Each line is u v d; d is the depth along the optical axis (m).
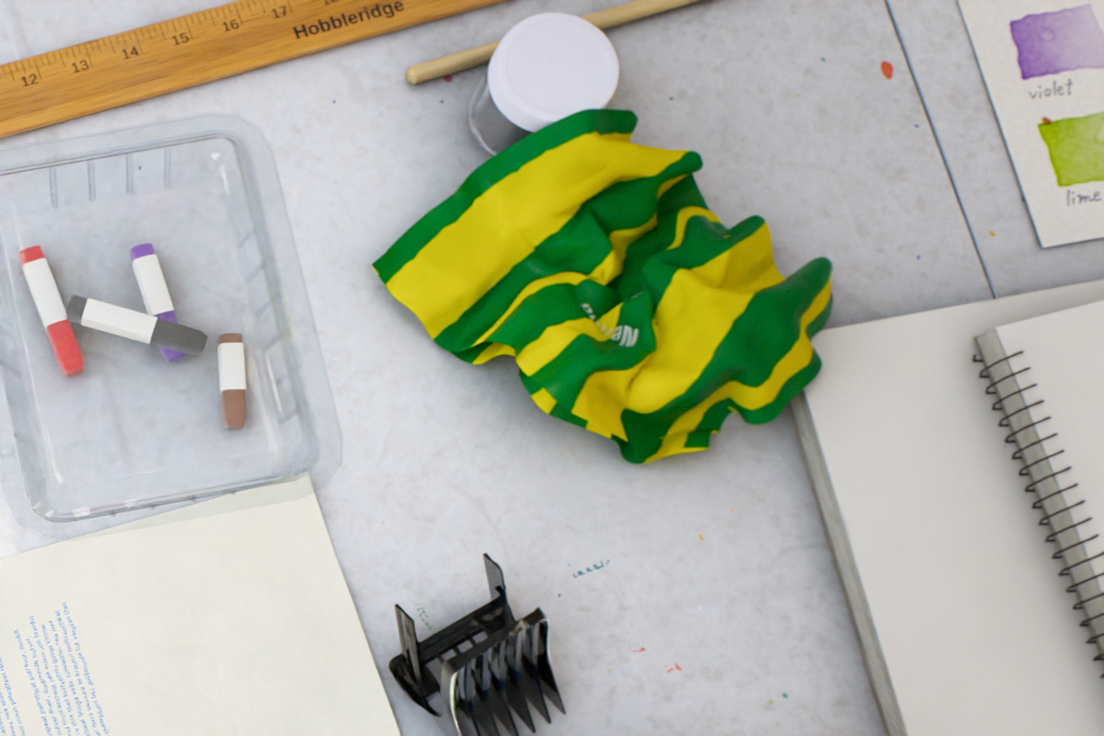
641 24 0.804
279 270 0.778
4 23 0.802
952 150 0.792
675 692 0.741
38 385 0.767
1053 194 0.786
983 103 0.797
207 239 0.781
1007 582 0.735
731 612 0.748
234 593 0.748
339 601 0.745
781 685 0.742
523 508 0.757
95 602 0.746
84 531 0.753
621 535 0.755
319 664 0.742
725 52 0.802
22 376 0.768
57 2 0.805
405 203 0.785
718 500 0.758
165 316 0.757
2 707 0.736
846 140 0.793
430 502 0.757
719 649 0.745
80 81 0.790
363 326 0.773
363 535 0.754
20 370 0.769
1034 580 0.735
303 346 0.771
